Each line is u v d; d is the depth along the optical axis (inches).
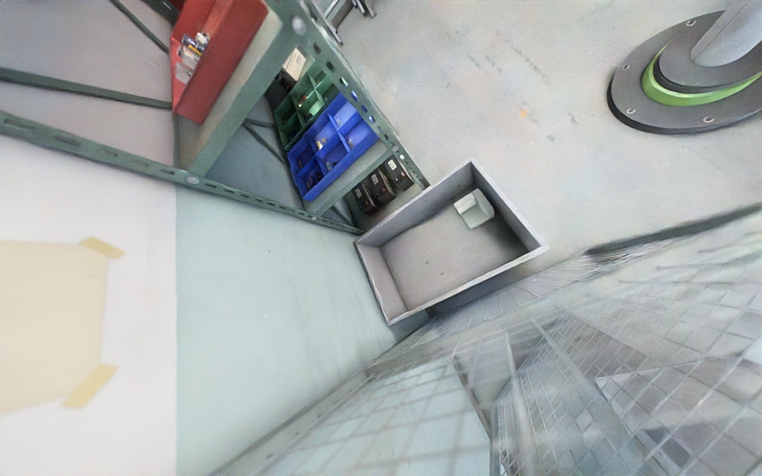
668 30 36.59
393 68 70.44
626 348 34.85
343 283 29.41
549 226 42.54
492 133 50.93
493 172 49.50
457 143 55.09
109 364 10.38
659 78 34.16
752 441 19.34
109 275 12.00
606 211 38.55
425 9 67.18
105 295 11.48
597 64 42.44
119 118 17.17
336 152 28.84
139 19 25.33
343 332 24.30
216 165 22.64
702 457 19.57
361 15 83.26
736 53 28.95
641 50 38.00
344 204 44.94
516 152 47.62
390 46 72.65
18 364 8.60
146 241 14.21
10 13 15.05
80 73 16.64
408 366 19.23
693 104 33.69
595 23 43.63
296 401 16.30
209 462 11.23
